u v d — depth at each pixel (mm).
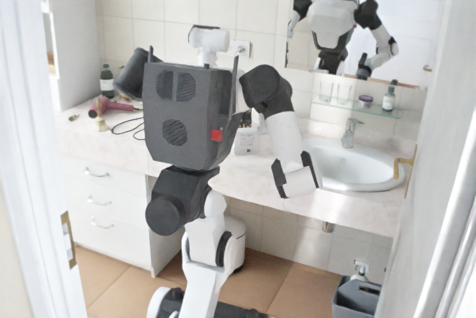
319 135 2273
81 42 2482
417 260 973
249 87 1311
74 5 2365
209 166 1412
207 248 1730
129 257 2490
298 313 2310
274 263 2655
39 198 1006
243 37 2242
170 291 2117
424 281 799
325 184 1820
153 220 1357
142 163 2128
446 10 1243
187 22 2329
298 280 2531
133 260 2486
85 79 2583
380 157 2029
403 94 2044
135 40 2498
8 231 1077
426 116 1369
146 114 1330
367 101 2027
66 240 1122
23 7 834
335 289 2474
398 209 1709
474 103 650
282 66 2223
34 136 947
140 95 1459
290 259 2680
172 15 2346
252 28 2205
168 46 2431
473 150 673
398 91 2048
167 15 2358
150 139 1365
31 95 905
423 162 1233
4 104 882
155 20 2398
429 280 790
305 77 2199
